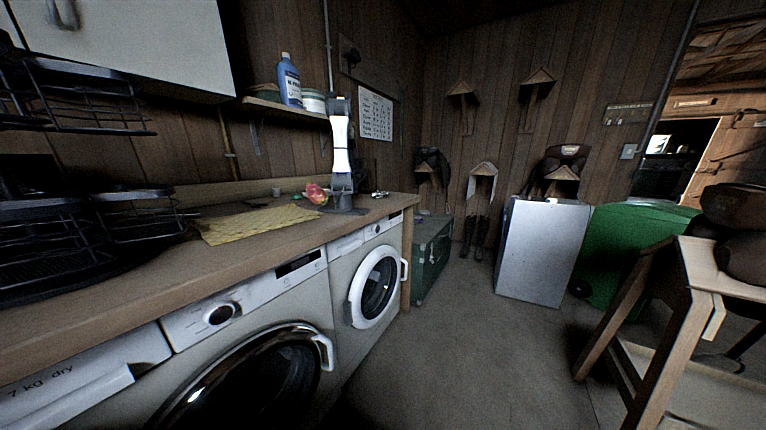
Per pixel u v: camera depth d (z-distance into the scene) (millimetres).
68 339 231
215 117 799
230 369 424
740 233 490
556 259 1391
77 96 540
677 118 4345
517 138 2054
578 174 1501
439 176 2546
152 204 678
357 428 807
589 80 1689
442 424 824
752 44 4925
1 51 234
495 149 2180
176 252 416
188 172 758
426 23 1962
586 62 1670
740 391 681
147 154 664
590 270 1514
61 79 516
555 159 1544
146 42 493
